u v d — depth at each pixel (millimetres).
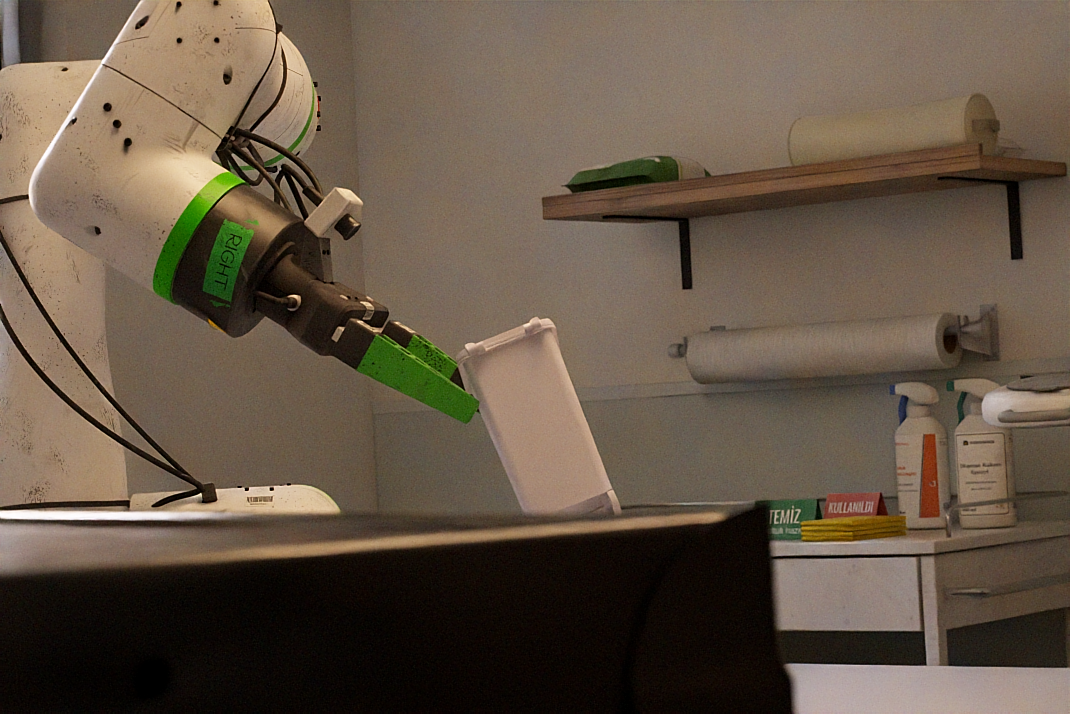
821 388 4584
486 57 5053
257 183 2136
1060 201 4289
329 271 1905
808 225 4598
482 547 651
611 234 4870
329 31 5223
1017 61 4334
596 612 667
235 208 1879
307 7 5178
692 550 681
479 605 649
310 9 5184
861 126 4230
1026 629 4338
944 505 4201
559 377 1838
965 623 3950
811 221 4594
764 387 4656
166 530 953
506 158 5026
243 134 2000
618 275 4861
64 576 594
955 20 4406
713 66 4719
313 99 2290
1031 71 4318
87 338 2298
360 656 631
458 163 5102
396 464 5213
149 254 1880
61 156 1895
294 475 5075
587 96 4900
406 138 5186
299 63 2208
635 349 4839
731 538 688
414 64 5169
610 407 4875
